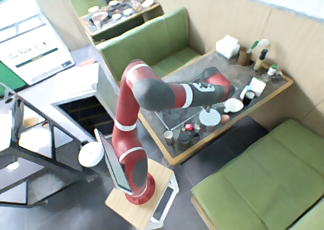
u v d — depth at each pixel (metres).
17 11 2.774
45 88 3.027
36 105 2.793
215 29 1.751
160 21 1.910
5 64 2.731
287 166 1.236
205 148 1.866
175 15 1.955
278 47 1.281
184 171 1.765
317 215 0.941
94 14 2.725
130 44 1.893
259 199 1.152
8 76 2.808
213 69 0.748
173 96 0.489
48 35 2.710
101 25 2.438
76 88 1.527
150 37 1.963
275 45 1.293
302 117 1.414
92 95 1.489
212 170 1.724
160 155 1.913
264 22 1.274
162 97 0.469
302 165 1.231
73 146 1.953
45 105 2.755
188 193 1.636
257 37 1.388
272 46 1.317
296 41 1.152
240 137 1.879
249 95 1.152
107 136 2.136
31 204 1.633
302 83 1.266
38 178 1.789
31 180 1.789
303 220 1.006
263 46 1.383
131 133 0.784
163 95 0.465
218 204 1.173
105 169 0.543
